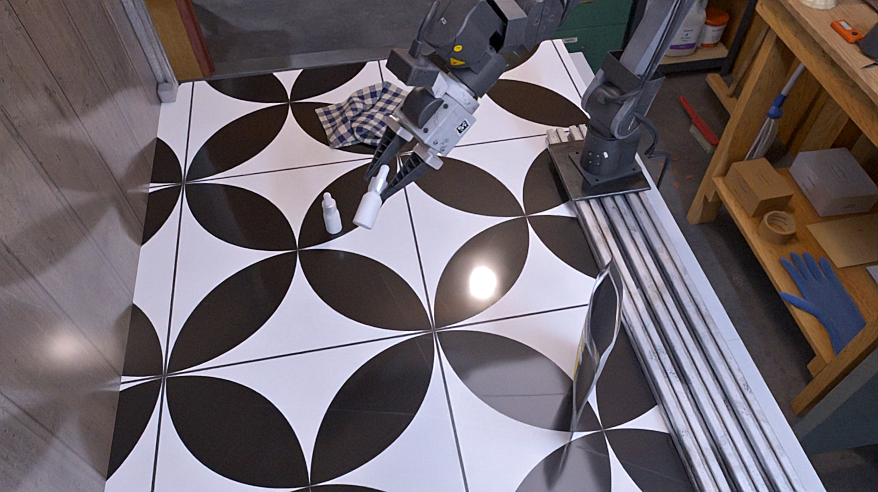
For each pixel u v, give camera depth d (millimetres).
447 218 1056
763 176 1945
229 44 2956
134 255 989
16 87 720
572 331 917
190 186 1106
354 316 936
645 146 2500
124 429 830
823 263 1810
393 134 804
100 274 859
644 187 1047
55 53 829
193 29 2616
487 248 1015
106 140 950
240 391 862
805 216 1945
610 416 835
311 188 1101
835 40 1389
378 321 930
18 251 673
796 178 2037
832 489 1668
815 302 1735
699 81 2756
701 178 2386
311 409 844
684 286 935
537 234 1032
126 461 803
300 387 865
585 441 814
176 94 1262
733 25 2724
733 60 2757
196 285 973
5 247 650
